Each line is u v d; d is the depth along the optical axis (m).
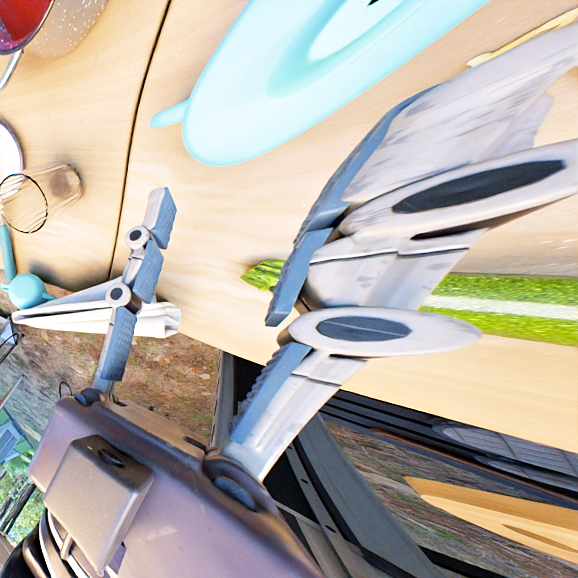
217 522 0.053
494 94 0.060
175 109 0.111
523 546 1.025
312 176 0.142
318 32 0.073
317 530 0.331
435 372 0.184
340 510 0.336
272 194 0.153
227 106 0.092
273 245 0.170
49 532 0.092
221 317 0.242
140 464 0.072
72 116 0.196
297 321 0.061
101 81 0.165
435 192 0.057
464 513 0.242
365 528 0.326
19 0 0.146
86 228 0.288
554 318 0.131
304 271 0.064
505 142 0.060
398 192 0.060
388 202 0.060
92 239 0.294
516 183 0.054
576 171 0.052
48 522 0.097
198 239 0.206
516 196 0.053
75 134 0.208
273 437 0.063
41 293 0.363
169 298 0.277
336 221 0.069
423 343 0.052
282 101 0.086
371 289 0.059
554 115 0.121
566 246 0.138
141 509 0.067
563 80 0.117
